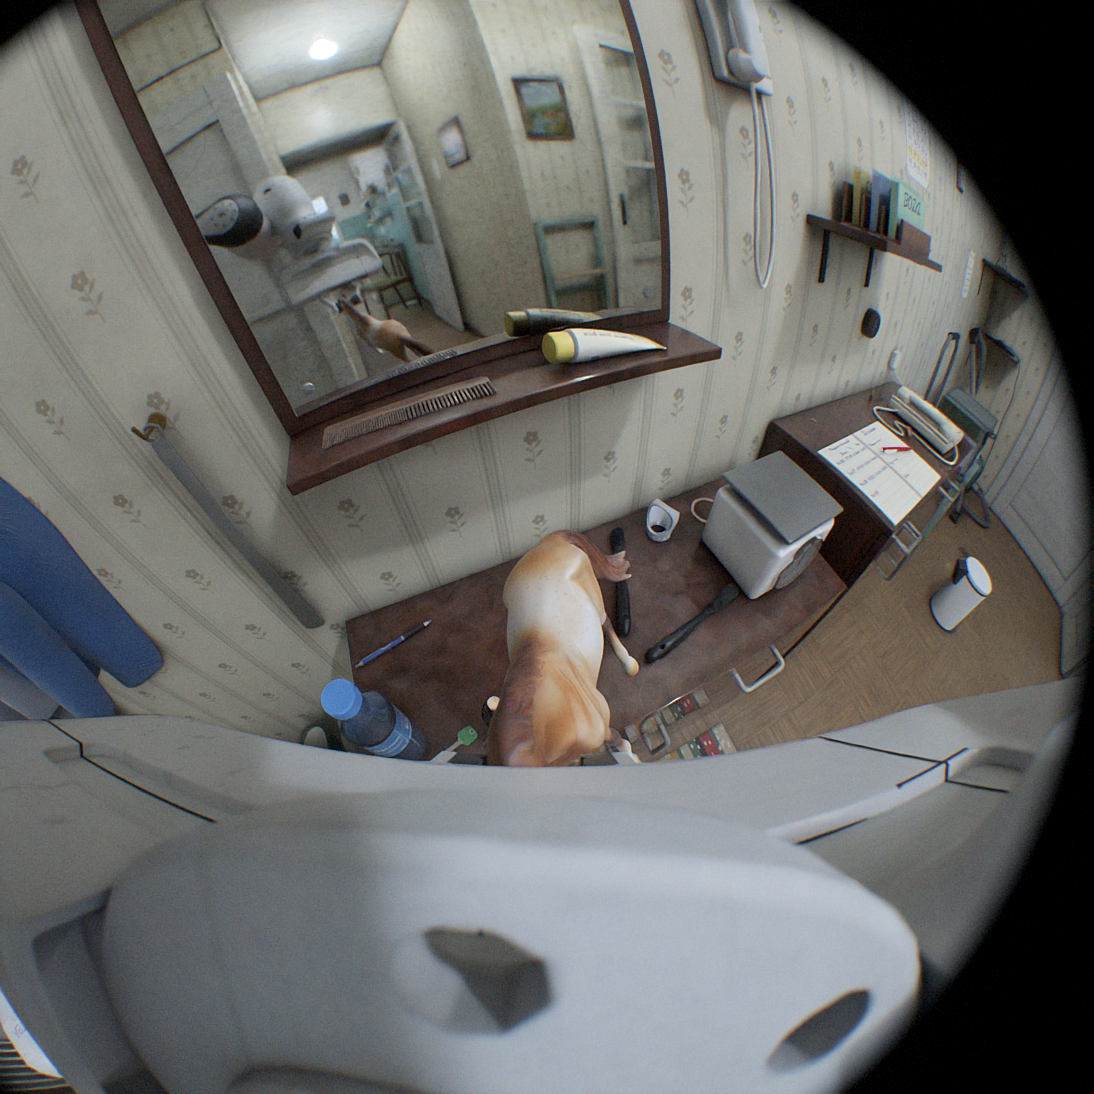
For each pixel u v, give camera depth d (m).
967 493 0.727
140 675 0.589
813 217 0.225
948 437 0.298
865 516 0.378
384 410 0.361
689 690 0.433
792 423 0.518
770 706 0.827
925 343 0.396
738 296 0.354
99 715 0.459
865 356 0.441
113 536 0.428
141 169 0.158
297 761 0.063
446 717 0.517
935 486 0.310
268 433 0.399
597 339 0.315
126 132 0.123
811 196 0.207
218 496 0.439
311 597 0.617
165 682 0.706
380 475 0.481
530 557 0.205
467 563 0.646
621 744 0.188
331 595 0.625
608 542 0.618
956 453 0.288
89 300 0.226
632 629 0.514
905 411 0.399
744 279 0.333
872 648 0.745
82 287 0.214
